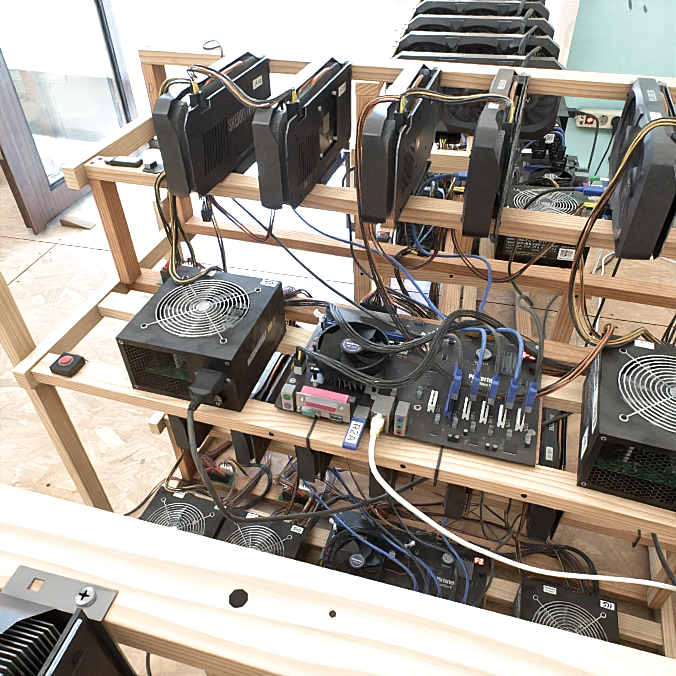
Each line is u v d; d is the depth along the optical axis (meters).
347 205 0.706
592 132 2.168
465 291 1.756
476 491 0.987
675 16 1.881
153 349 0.678
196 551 0.215
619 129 0.707
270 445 1.075
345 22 1.470
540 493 0.610
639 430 0.561
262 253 2.005
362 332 0.743
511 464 0.639
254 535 1.077
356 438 0.641
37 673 0.189
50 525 0.225
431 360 0.667
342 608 0.198
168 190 0.736
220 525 1.080
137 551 0.216
